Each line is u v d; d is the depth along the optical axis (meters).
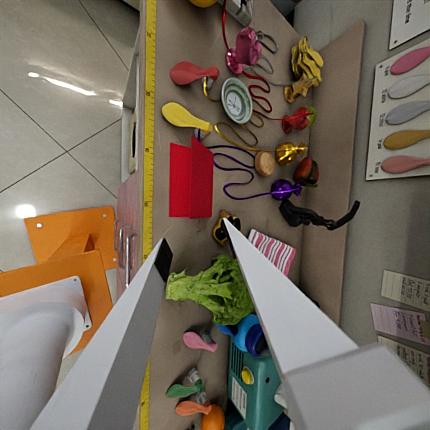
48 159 0.873
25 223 0.834
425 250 0.423
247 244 0.094
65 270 0.363
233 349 0.429
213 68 0.336
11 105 0.790
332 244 0.572
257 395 0.369
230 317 0.307
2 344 0.241
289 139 0.566
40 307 0.291
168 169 0.340
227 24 0.395
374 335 0.501
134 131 0.995
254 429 0.375
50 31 0.845
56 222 0.898
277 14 0.490
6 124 0.786
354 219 0.541
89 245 0.830
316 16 0.635
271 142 0.515
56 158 0.891
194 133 0.364
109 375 0.054
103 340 0.065
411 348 0.440
